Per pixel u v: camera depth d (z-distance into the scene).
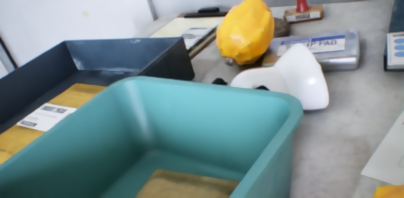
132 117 0.376
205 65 0.551
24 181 0.301
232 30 0.469
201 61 0.567
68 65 0.636
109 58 0.591
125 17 1.049
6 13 1.366
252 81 0.357
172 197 0.312
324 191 0.295
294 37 0.507
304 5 0.578
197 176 0.341
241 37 0.467
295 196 0.299
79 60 0.635
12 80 0.558
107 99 0.357
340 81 0.421
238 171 0.329
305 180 0.310
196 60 0.575
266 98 0.276
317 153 0.334
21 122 0.491
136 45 0.541
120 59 0.578
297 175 0.318
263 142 0.296
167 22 0.776
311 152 0.337
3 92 0.548
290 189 0.307
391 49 0.407
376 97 0.379
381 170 0.297
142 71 0.430
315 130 0.361
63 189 0.325
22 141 0.451
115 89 0.363
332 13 0.588
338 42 0.460
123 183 0.365
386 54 0.403
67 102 0.509
